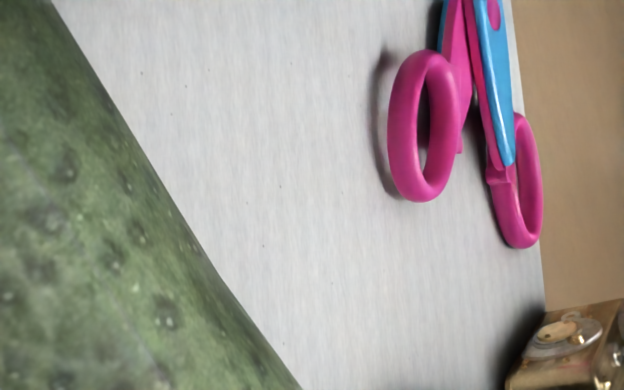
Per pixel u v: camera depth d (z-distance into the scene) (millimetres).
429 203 284
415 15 294
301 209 230
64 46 109
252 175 217
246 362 122
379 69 271
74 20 179
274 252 219
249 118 219
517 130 329
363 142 258
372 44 270
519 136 331
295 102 235
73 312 101
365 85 263
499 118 303
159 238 113
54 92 104
